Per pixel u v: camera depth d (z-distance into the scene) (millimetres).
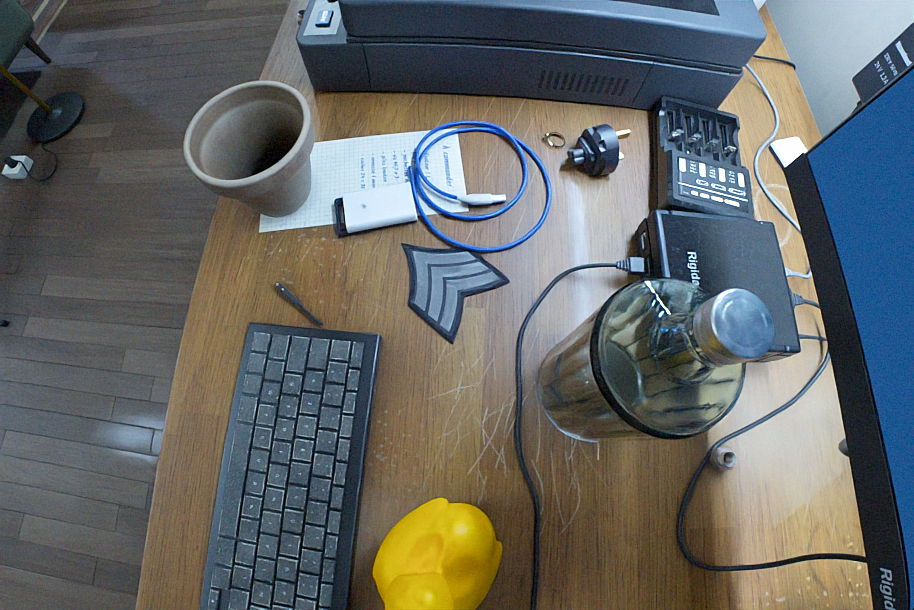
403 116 449
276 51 491
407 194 400
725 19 346
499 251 394
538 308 376
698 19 344
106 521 961
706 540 308
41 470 1001
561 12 348
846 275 210
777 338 314
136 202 1284
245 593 289
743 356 151
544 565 306
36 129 1390
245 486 320
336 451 326
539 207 409
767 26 513
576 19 352
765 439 334
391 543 278
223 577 294
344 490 315
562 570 305
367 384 342
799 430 335
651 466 330
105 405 1064
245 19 1580
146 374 1094
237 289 384
